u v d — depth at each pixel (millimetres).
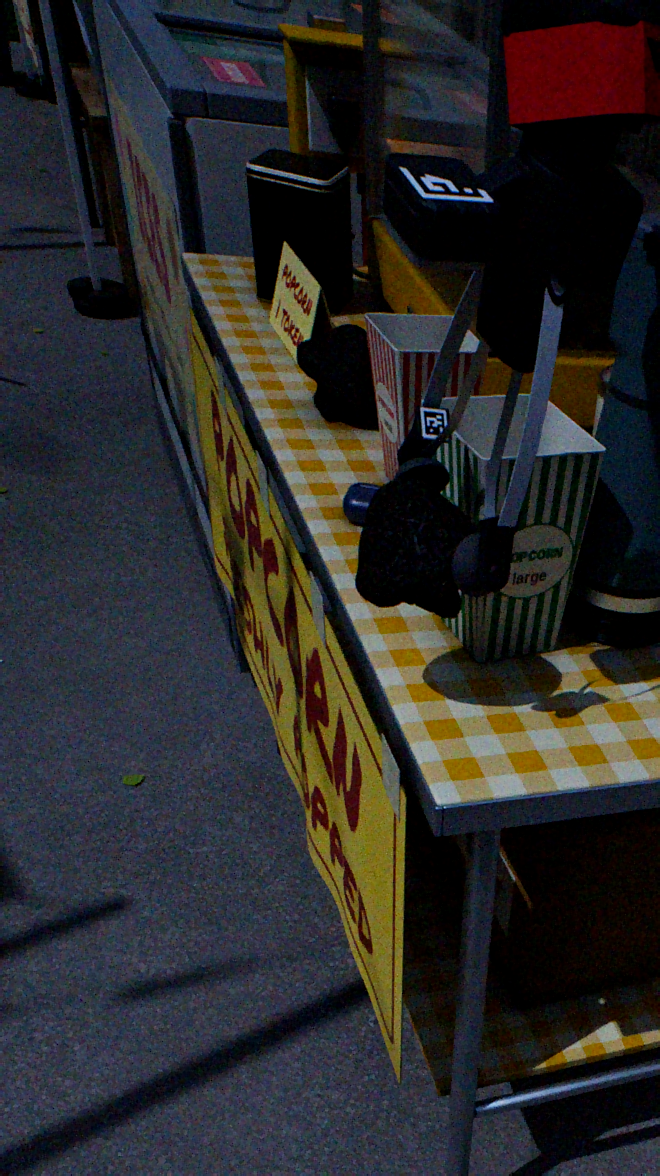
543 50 499
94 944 1546
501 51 887
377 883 935
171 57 1437
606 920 1165
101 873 1639
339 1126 1413
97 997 1485
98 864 1651
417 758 755
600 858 1083
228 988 1534
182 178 1406
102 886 1622
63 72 3231
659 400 764
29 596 2089
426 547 677
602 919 1161
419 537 676
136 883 1638
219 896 1649
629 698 849
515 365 603
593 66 496
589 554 848
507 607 814
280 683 1237
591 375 1118
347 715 905
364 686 1594
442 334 974
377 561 686
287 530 995
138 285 2304
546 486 748
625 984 1281
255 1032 1490
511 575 793
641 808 803
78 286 3019
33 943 1528
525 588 809
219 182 1427
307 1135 1395
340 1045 1500
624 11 484
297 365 1177
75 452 2502
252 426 1107
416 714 787
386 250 1269
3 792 1720
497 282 578
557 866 1062
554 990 1220
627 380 762
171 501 2426
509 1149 1433
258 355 1177
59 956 1521
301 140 1317
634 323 737
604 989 1270
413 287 1206
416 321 957
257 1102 1416
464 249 528
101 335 2968
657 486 806
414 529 675
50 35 2625
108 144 2867
